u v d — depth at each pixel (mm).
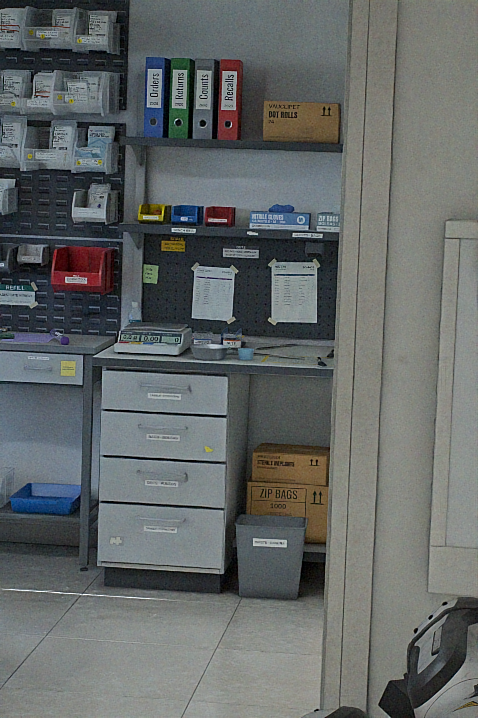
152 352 7042
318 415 7574
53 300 7713
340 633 2432
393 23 2330
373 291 2373
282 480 7296
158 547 7043
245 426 7527
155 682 5925
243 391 7396
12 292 7720
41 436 7794
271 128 7234
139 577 7137
